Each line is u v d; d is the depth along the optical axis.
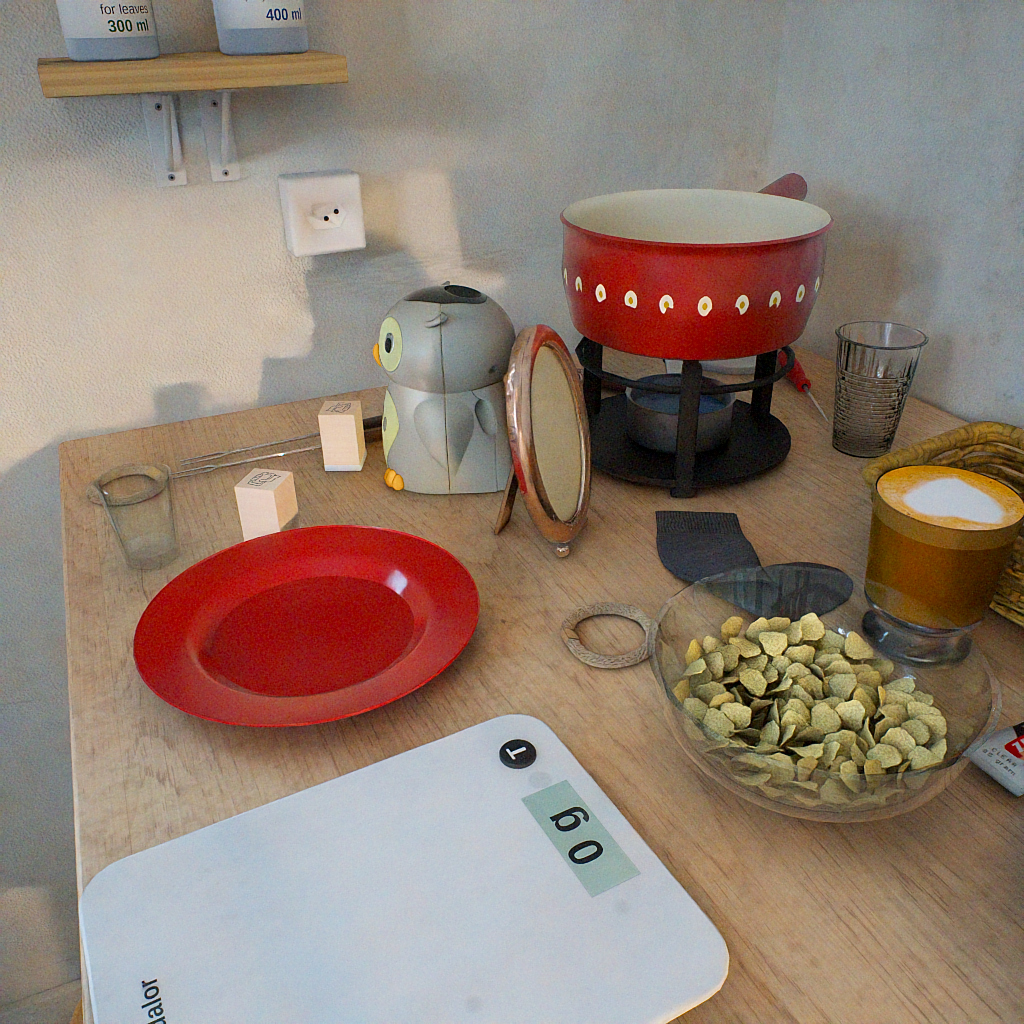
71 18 0.626
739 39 0.933
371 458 0.773
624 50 0.888
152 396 0.848
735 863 0.408
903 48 0.820
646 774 0.456
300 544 0.619
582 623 0.566
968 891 0.394
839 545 0.640
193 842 0.401
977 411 0.831
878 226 0.890
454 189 0.879
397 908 0.370
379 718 0.494
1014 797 0.439
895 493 0.501
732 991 0.356
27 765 0.962
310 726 0.490
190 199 0.788
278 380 0.891
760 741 0.450
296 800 0.421
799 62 0.938
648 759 0.465
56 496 0.852
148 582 0.613
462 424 0.684
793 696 0.466
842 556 0.628
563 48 0.863
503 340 0.682
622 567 0.620
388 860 0.391
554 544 0.648
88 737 0.485
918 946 0.372
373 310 0.899
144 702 0.508
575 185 0.929
